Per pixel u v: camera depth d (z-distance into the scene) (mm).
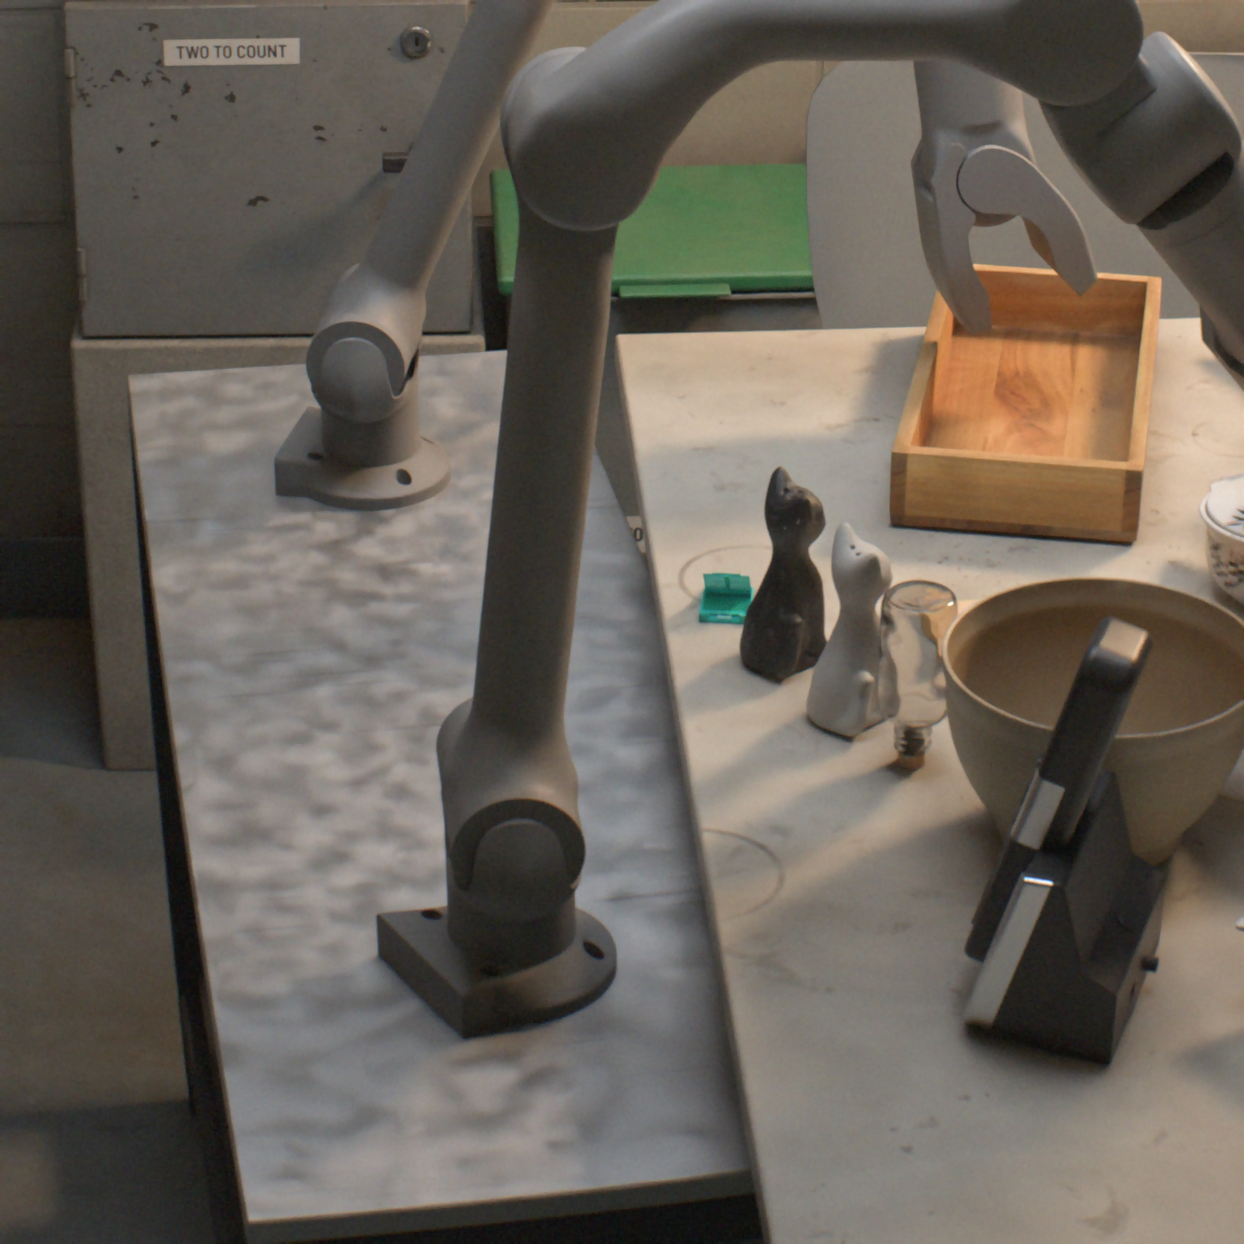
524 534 1448
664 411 2033
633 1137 1411
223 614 1894
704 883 1522
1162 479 1949
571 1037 1489
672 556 1840
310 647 1860
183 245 2775
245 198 2768
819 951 1449
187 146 2747
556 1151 1399
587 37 3084
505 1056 1471
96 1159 2348
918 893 1499
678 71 1378
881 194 2568
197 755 1733
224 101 2738
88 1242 2244
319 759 1735
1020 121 1961
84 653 3148
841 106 2552
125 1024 2532
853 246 2572
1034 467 1854
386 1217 1351
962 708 1493
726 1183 1388
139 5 2706
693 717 1661
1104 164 1428
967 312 1961
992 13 1397
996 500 1864
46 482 3168
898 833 1552
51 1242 2240
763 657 1700
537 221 1425
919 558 1843
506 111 1414
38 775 2914
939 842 1545
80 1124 2391
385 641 1871
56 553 3190
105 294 2782
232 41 2721
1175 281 2599
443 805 1507
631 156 1380
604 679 1835
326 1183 1366
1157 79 1430
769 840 1544
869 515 1897
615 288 2821
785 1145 1302
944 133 1952
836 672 1638
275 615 1896
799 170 3084
